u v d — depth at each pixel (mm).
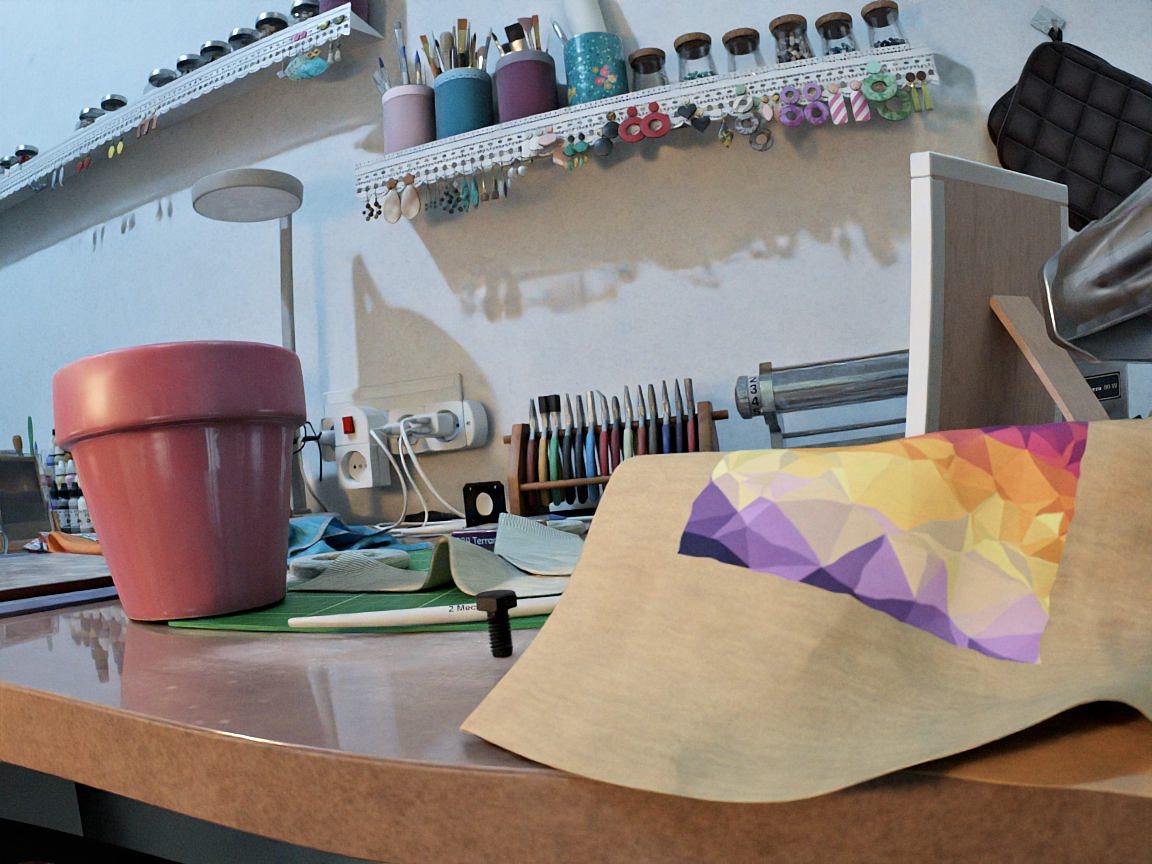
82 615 343
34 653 250
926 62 763
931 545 173
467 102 943
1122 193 750
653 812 140
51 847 537
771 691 154
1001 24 831
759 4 927
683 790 128
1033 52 782
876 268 859
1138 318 270
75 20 1388
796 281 885
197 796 175
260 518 352
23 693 202
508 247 997
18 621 317
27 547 747
